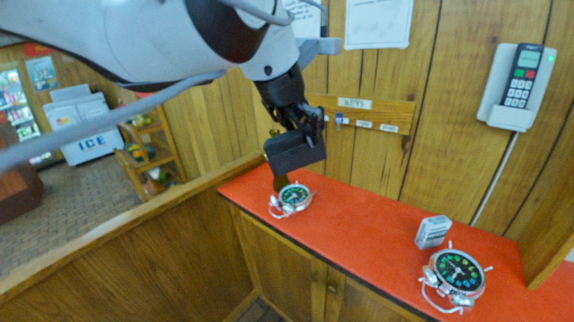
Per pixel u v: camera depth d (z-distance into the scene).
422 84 0.491
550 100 0.341
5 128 1.751
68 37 0.120
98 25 0.134
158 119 1.897
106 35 0.137
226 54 0.141
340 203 0.669
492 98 0.389
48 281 0.391
